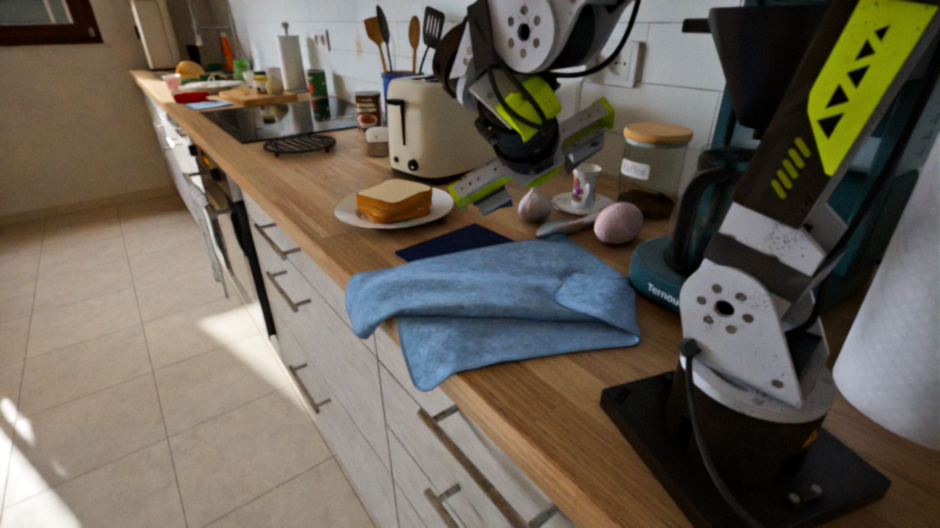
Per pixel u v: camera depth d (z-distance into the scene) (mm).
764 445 296
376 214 728
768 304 271
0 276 2453
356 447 1039
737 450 305
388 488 916
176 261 2591
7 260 2616
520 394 411
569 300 524
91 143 3187
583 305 510
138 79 2625
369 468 997
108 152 3261
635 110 882
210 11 3326
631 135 721
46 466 1405
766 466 303
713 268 288
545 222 755
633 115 889
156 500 1303
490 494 445
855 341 398
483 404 408
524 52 338
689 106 799
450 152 909
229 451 1449
